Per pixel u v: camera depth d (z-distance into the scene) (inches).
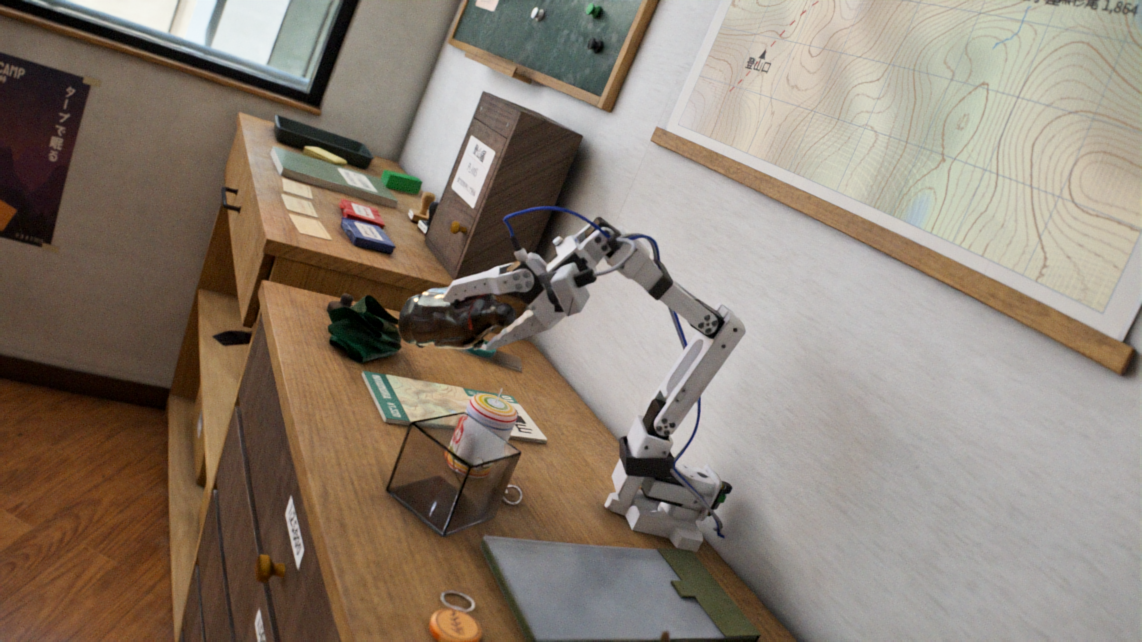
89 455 70.07
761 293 37.28
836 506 31.02
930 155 30.97
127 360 80.04
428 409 35.84
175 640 51.82
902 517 28.48
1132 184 23.90
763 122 39.57
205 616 39.94
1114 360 22.99
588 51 55.54
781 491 33.50
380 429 32.57
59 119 68.16
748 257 38.55
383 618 21.91
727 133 41.66
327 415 31.66
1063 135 26.33
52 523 59.34
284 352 35.19
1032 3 28.30
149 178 74.74
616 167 50.01
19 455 64.51
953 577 26.18
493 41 70.87
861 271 32.81
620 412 43.88
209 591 40.00
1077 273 24.95
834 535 30.74
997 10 29.59
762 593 32.90
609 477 37.67
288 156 62.88
